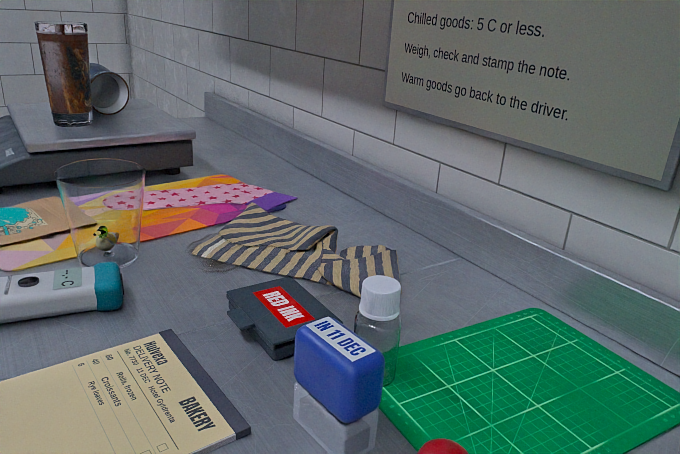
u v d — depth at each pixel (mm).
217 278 607
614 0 496
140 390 422
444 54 681
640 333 513
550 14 552
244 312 508
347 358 350
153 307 544
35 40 1791
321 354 360
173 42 1548
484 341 518
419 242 731
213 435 384
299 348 378
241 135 1208
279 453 381
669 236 496
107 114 968
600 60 516
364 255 677
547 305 595
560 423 421
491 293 612
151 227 718
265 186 906
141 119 958
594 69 523
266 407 422
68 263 619
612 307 532
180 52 1513
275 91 1084
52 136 819
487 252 657
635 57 489
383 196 811
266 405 424
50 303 504
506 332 535
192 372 445
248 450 381
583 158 547
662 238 501
